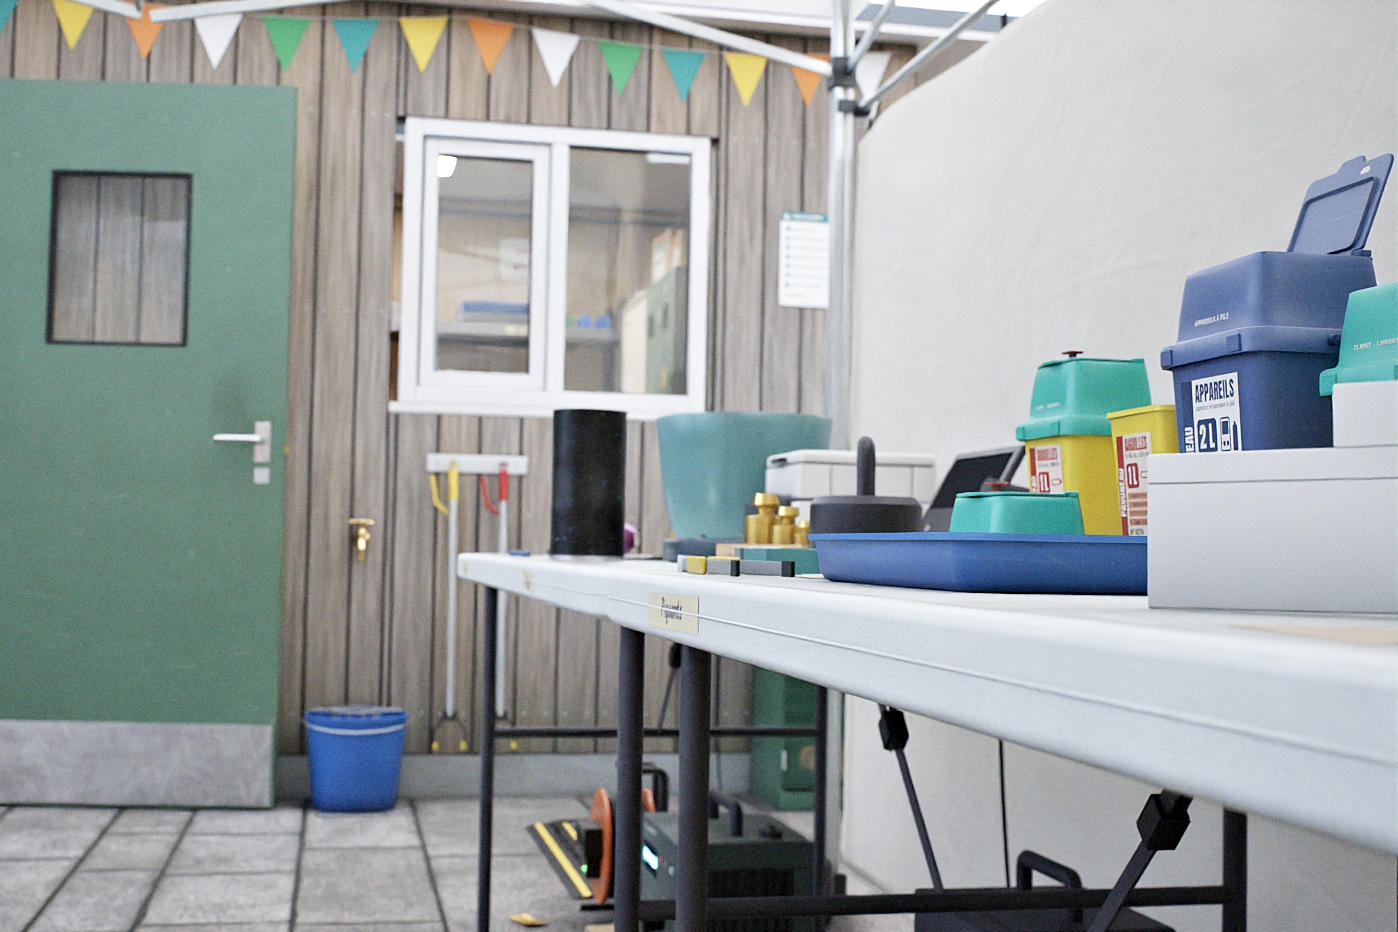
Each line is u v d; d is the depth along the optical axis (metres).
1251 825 2.076
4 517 4.747
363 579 5.034
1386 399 0.622
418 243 5.116
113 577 4.750
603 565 1.829
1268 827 2.038
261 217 4.811
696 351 5.281
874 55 5.437
